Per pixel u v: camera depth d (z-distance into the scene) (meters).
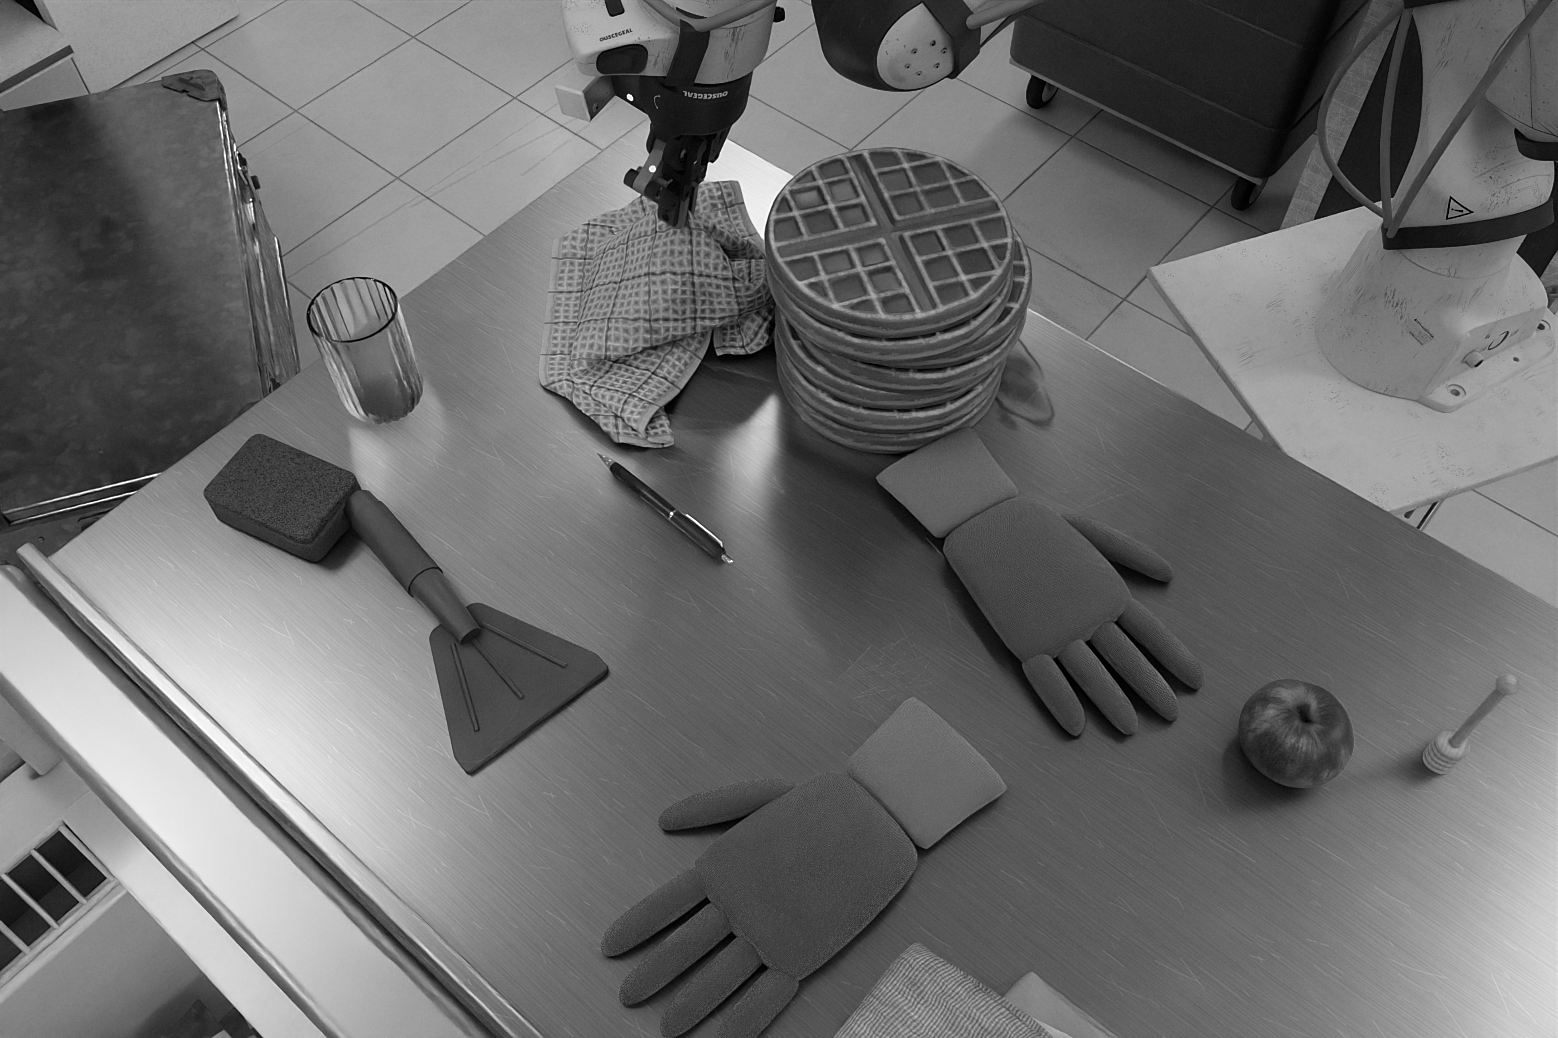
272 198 2.500
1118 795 0.870
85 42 2.583
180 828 0.847
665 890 0.819
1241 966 0.808
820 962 0.793
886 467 1.021
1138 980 0.804
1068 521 0.967
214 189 2.004
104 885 1.041
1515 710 0.902
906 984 0.785
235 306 1.869
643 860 0.848
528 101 2.652
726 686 0.917
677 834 0.858
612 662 0.928
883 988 0.787
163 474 1.023
